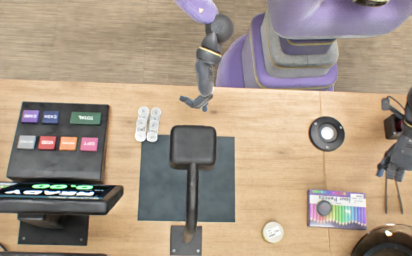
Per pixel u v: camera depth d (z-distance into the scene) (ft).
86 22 7.603
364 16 4.199
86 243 3.657
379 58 7.815
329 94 4.224
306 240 3.813
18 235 3.637
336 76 5.991
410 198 3.987
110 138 3.947
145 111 4.016
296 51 5.494
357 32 4.513
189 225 2.734
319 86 5.980
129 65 7.431
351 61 7.756
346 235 3.849
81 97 4.037
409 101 3.132
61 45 7.447
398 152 3.304
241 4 7.925
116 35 7.573
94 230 3.710
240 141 4.026
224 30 3.546
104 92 4.067
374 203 3.949
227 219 3.806
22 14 7.561
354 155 4.066
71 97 4.030
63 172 3.634
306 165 4.006
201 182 3.882
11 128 3.908
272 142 4.045
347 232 3.858
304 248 3.792
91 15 7.648
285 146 4.043
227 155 3.969
